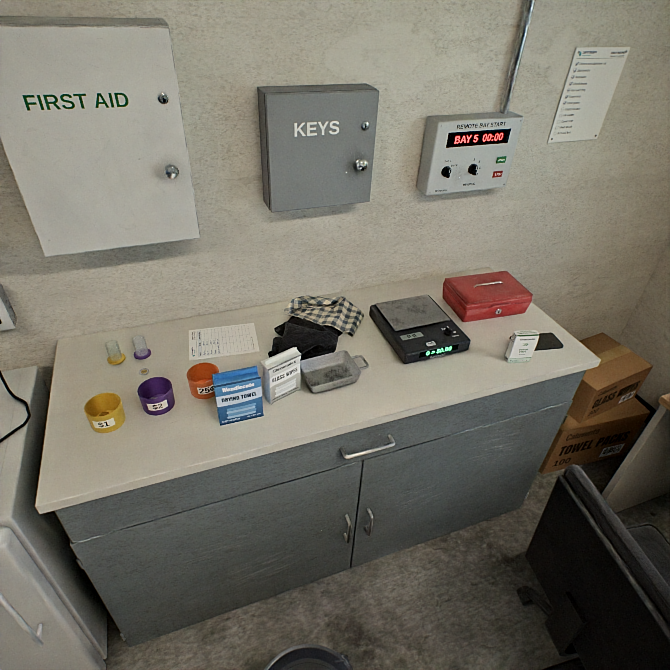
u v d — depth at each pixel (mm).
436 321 1463
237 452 1117
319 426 1189
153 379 1218
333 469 1314
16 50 885
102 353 1372
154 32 940
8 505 1043
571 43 1432
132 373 1312
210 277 1472
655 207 2008
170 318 1509
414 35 1261
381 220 1568
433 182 1466
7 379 1345
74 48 912
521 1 1307
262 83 1201
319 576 1673
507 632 1661
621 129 1695
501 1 1288
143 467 1074
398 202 1550
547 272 2013
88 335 1434
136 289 1410
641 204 1967
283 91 1166
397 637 1634
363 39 1223
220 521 1271
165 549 1259
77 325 1413
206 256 1426
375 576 1793
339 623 1661
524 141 1581
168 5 1045
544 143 1614
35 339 1393
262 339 1452
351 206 1498
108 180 1069
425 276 1784
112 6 1013
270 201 1301
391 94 1332
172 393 1202
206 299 1513
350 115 1233
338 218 1507
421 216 1615
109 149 1033
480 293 1554
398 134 1410
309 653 1405
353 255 1612
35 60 903
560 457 2134
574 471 1121
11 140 963
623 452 2286
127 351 1383
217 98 1186
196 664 1549
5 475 1101
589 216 1901
